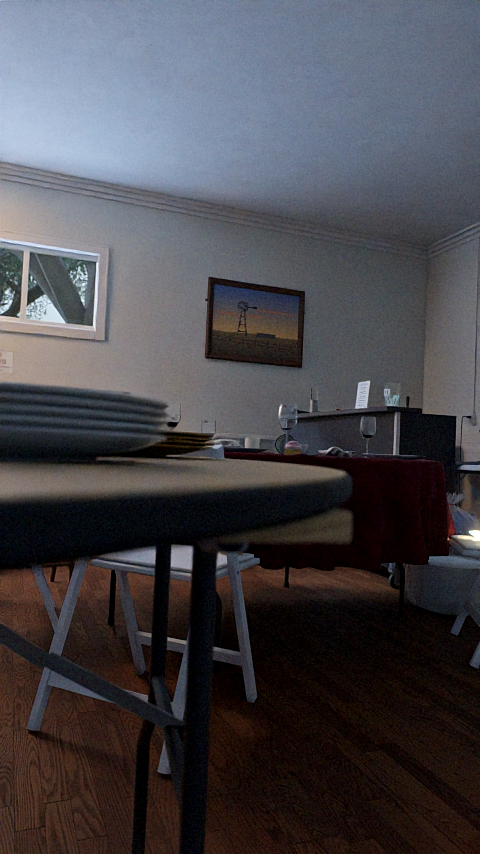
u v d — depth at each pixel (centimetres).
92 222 526.9
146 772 109.9
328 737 164.8
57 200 516.7
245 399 575.2
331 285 611.3
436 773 148.4
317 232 601.0
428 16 309.7
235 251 574.5
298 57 346.3
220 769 145.8
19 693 184.5
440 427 359.3
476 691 202.3
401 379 639.5
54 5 313.7
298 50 340.3
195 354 558.2
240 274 575.9
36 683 192.7
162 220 549.5
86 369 522.6
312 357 601.9
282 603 308.4
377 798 136.5
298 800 134.3
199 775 56.5
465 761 155.0
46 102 403.7
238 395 572.7
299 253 599.0
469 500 575.2
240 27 323.9
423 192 515.0
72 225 520.8
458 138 426.0
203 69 361.2
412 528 217.4
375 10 307.2
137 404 48.5
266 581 358.9
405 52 338.0
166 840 118.6
